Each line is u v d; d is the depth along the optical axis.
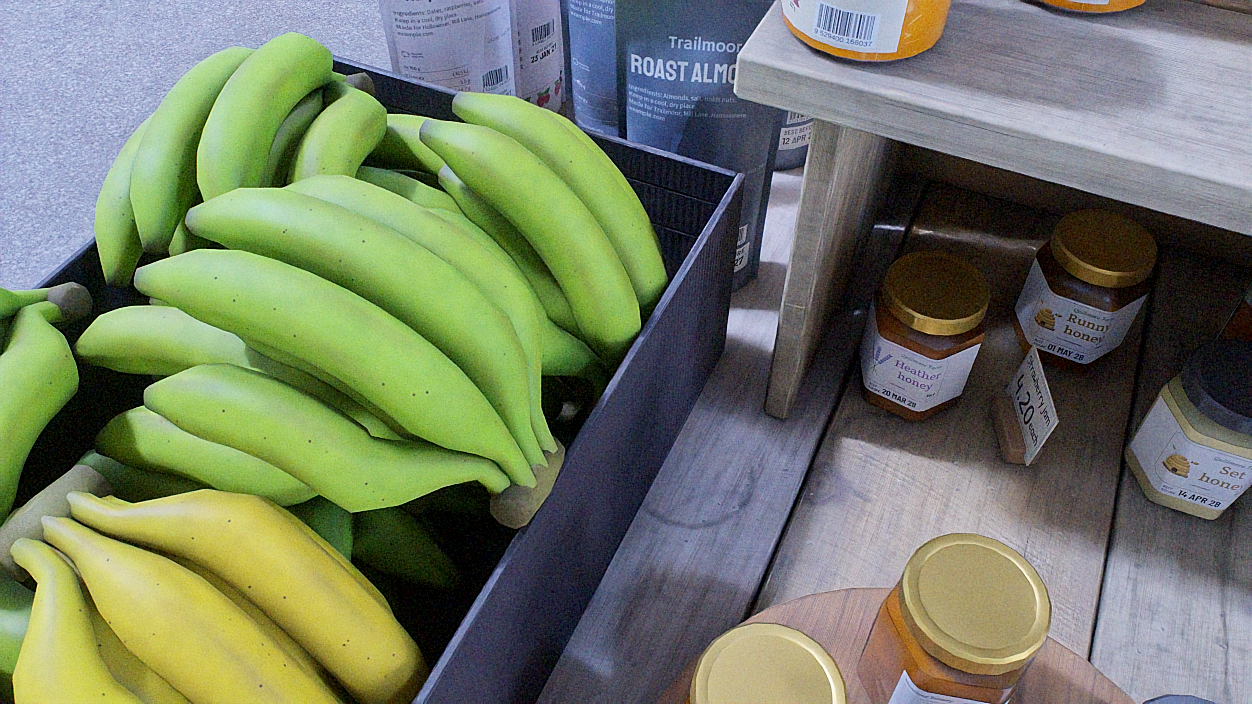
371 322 0.403
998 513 0.666
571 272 0.530
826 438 0.706
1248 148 0.444
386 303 0.434
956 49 0.492
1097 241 0.695
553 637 0.567
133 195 0.538
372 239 0.432
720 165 0.701
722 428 0.708
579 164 0.558
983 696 0.469
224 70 0.587
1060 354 0.733
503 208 0.530
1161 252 0.836
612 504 0.594
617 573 0.633
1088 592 0.630
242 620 0.388
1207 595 0.629
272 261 0.412
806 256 0.601
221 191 0.521
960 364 0.678
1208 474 0.633
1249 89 0.474
